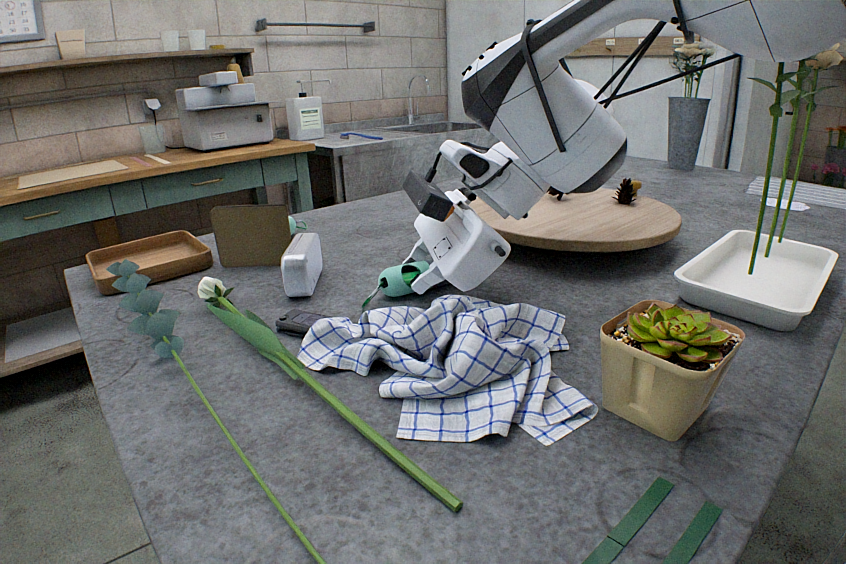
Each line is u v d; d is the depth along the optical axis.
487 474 0.320
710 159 2.194
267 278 0.663
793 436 0.326
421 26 3.080
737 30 0.299
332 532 0.277
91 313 0.567
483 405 0.375
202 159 1.818
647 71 2.296
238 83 2.173
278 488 0.311
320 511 0.292
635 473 0.311
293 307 0.575
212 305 0.565
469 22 3.050
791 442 0.320
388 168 2.480
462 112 3.344
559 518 0.281
